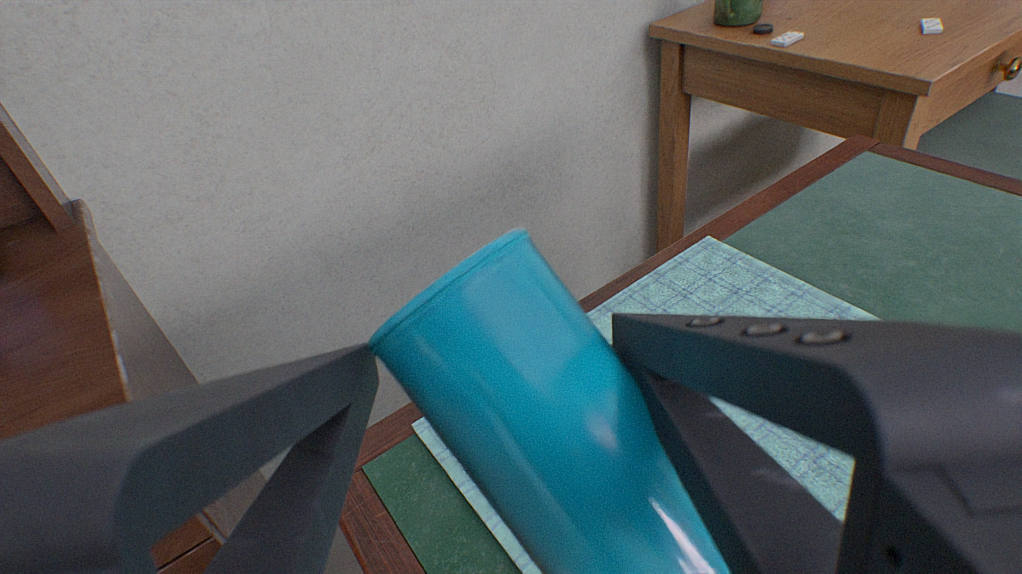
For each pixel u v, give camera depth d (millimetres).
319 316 1007
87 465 54
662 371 103
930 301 525
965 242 578
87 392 438
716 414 103
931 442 53
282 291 946
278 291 942
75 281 562
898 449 53
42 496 52
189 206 807
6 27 623
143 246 797
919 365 56
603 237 1347
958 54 809
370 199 960
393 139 935
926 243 584
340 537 1204
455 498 441
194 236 829
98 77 686
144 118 730
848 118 905
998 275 538
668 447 106
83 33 660
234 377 92
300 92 821
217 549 516
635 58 1151
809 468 415
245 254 883
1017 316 498
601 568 106
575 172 1200
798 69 903
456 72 944
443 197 1041
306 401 92
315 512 93
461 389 106
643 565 105
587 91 1119
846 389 56
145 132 737
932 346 58
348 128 884
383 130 918
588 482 105
